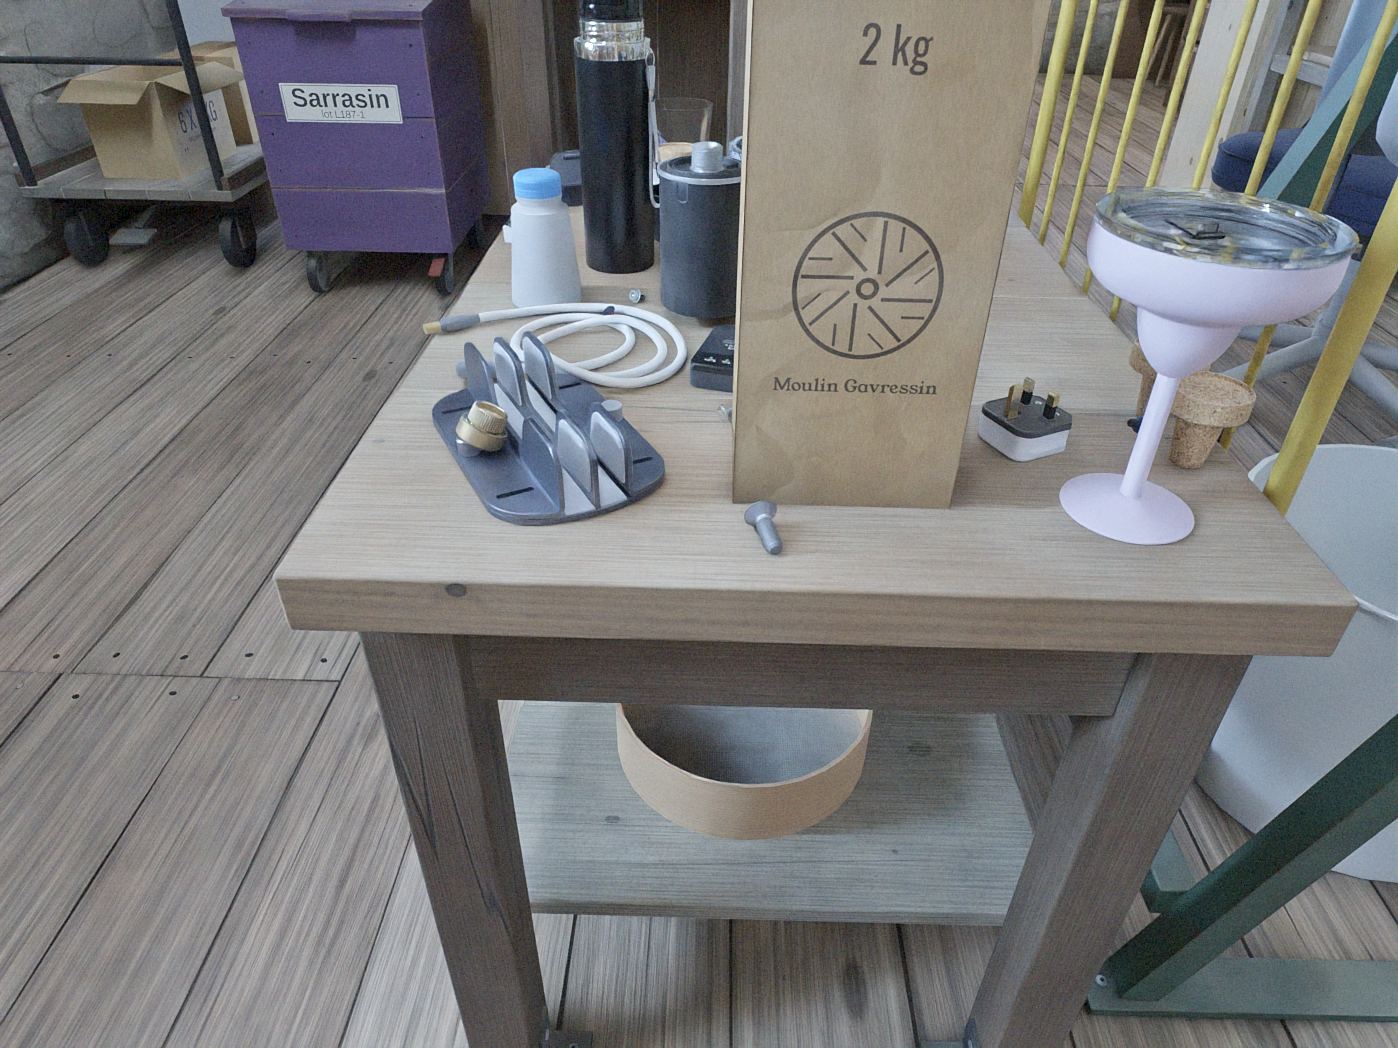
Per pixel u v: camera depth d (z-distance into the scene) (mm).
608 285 847
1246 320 425
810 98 419
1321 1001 920
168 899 1005
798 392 504
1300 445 567
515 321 771
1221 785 1119
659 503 546
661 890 813
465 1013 786
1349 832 761
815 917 807
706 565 496
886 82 415
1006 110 420
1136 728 571
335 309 2410
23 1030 886
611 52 763
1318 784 782
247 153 2791
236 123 2863
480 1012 784
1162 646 499
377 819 1097
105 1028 890
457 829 641
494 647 562
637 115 798
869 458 527
